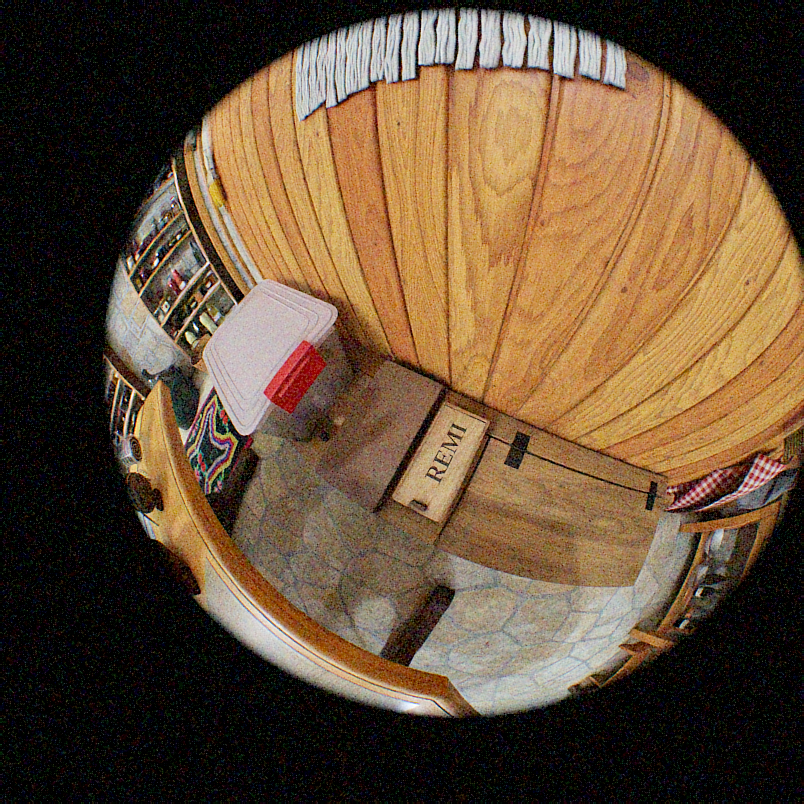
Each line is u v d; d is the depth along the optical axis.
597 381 0.318
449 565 0.660
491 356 0.403
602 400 0.347
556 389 0.389
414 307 0.389
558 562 0.357
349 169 0.193
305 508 0.728
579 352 0.292
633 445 0.412
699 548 0.341
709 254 0.097
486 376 0.471
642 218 0.121
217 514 0.444
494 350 0.387
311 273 0.458
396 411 0.513
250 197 0.278
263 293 0.477
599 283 0.205
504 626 0.457
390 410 0.514
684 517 0.622
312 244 0.358
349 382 0.609
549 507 0.442
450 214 0.221
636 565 0.301
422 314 0.396
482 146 0.135
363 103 0.103
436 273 0.300
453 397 0.597
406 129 0.134
